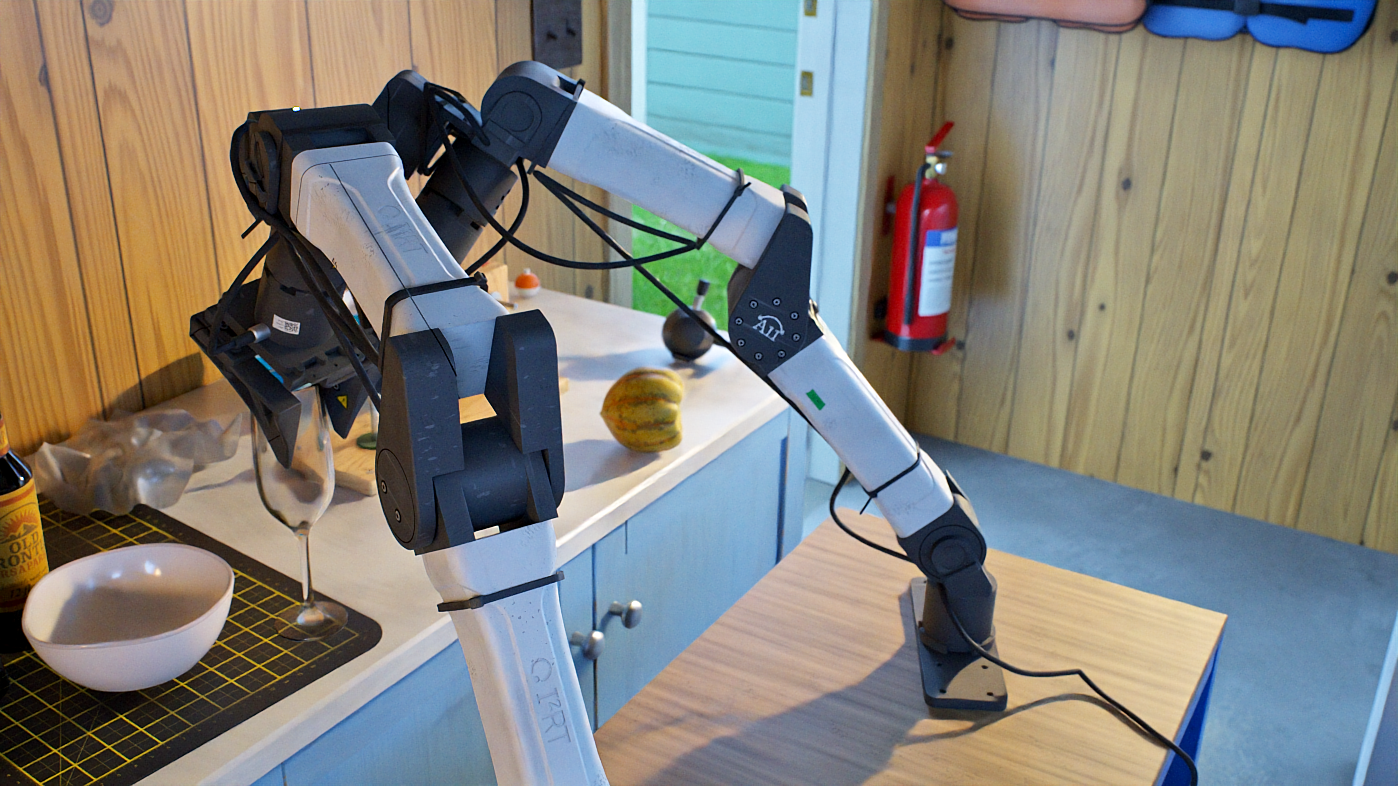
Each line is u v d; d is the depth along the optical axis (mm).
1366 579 2961
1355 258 2902
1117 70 3030
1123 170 3096
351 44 1647
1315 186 2896
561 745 752
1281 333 3034
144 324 1483
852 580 1347
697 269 4764
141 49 1403
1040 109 3149
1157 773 1087
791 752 1099
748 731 1123
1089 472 3388
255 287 1000
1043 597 1326
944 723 1139
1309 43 2753
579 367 1644
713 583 1614
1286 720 2490
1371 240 2874
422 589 1174
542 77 1032
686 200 1058
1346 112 2818
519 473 764
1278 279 2999
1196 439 3217
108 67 1376
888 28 2961
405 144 1036
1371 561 3034
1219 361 3126
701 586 1589
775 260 1055
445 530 738
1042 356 3350
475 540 744
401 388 713
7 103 1294
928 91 3235
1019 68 3143
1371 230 2868
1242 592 2899
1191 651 1246
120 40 1380
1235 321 3078
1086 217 3177
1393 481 3014
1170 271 3117
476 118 1059
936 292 3138
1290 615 2820
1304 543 3102
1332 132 2844
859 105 2946
